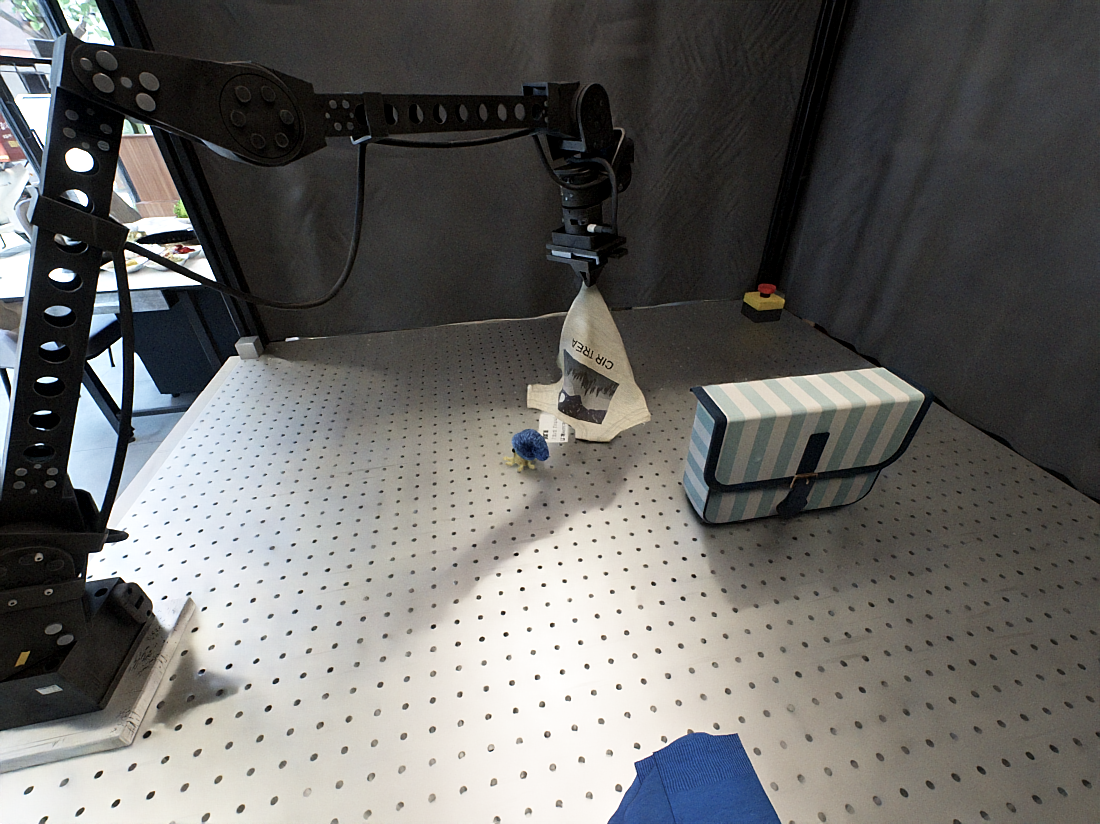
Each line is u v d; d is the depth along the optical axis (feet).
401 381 3.072
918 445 2.474
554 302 3.941
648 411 2.733
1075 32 2.038
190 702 1.462
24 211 7.955
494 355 3.363
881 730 1.380
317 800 1.256
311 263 3.336
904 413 1.797
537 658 1.563
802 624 1.654
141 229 8.528
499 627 1.654
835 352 3.352
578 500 2.164
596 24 2.959
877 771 1.298
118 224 1.148
